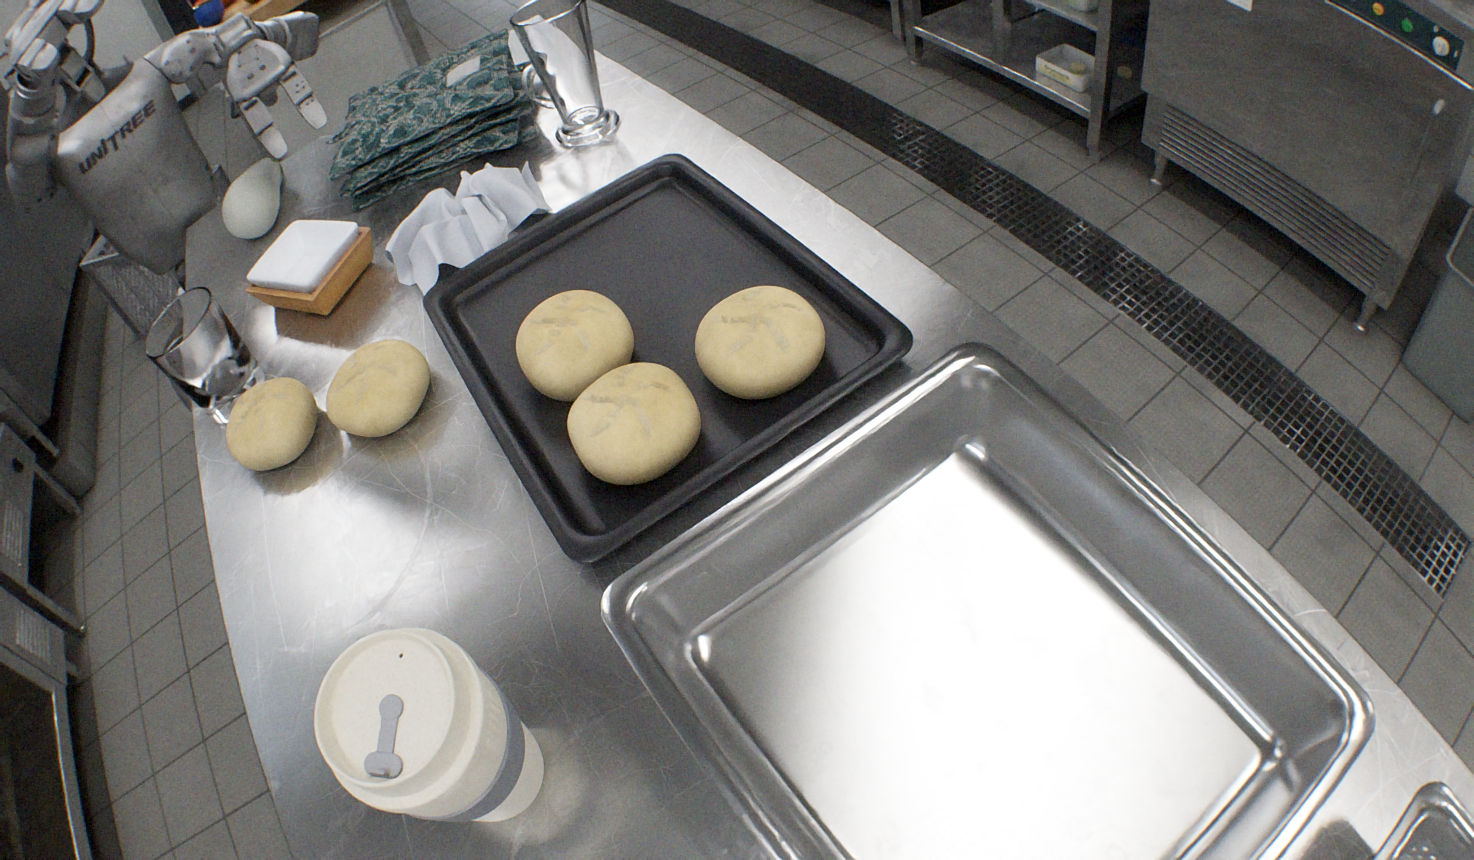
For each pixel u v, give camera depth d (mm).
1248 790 320
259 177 785
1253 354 1512
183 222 901
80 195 751
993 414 456
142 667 1507
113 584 1683
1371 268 1336
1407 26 902
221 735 1375
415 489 542
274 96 852
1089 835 332
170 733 1389
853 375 509
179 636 1547
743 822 316
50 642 1366
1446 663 1001
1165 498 369
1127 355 1572
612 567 479
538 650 453
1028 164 1999
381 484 551
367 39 1902
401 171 790
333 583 505
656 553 405
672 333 583
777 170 687
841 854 352
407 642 342
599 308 553
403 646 341
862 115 2267
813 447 427
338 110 1991
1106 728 364
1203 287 1646
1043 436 424
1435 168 1015
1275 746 328
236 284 769
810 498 430
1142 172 1920
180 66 802
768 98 2387
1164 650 381
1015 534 442
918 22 2252
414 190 791
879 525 462
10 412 1605
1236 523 416
